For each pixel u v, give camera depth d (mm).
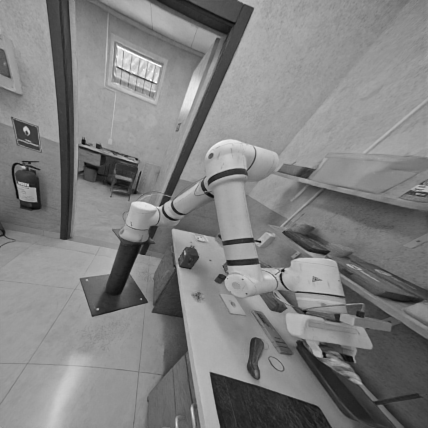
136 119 4205
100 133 4372
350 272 725
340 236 994
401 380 741
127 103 4069
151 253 2372
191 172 1742
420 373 714
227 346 748
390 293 650
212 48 1441
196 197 989
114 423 1059
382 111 1097
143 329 1491
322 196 1158
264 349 786
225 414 576
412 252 786
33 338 1275
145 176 4802
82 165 4783
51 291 1593
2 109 1540
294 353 813
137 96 3998
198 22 1346
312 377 750
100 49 3714
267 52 1348
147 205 1204
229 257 689
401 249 810
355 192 800
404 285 715
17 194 1812
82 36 3656
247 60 1361
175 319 1647
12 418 1007
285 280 691
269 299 1017
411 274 770
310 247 884
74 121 1622
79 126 4319
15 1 1284
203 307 885
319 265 641
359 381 553
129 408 1113
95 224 2796
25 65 1405
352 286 700
